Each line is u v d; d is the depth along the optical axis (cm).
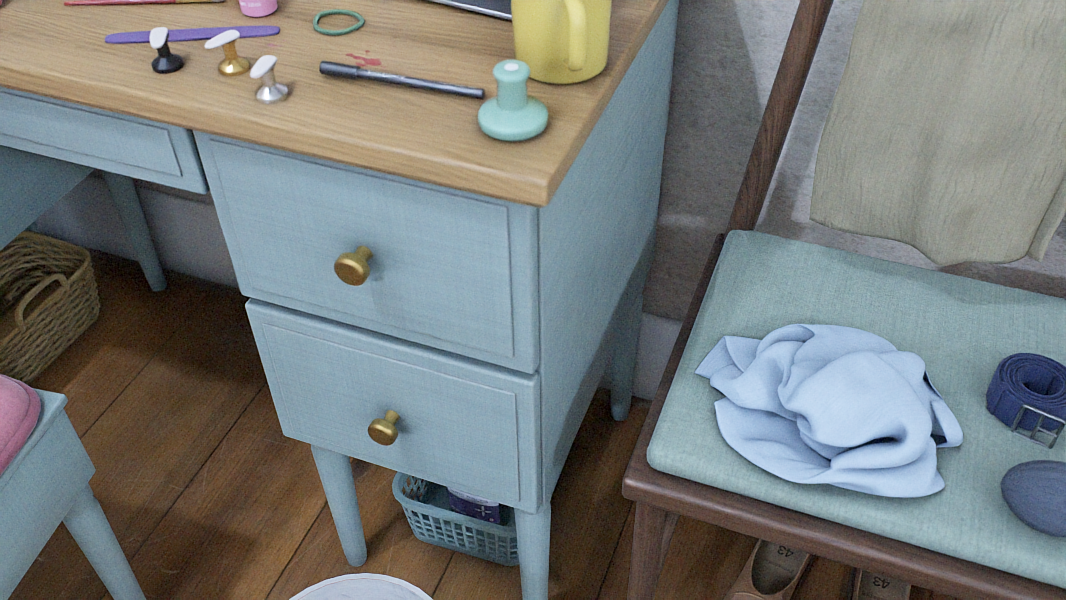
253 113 78.2
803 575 130.3
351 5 90.8
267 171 83.7
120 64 83.9
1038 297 103.6
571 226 88.5
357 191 81.3
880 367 87.5
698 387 95.4
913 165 91.2
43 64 84.0
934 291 104.5
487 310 85.3
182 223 169.1
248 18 89.3
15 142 94.1
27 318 153.9
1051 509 80.4
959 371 96.4
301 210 85.4
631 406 154.9
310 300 93.4
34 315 154.8
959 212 91.3
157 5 91.3
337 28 87.8
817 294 104.5
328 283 90.7
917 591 131.4
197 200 166.2
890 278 106.1
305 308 94.9
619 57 83.6
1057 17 78.7
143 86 81.3
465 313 86.6
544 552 115.8
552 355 93.2
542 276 83.4
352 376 99.2
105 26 88.6
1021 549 82.3
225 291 175.2
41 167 141.0
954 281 105.6
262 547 137.7
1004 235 92.9
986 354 98.0
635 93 99.9
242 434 152.1
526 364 88.6
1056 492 80.4
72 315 163.9
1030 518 81.6
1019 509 82.2
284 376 103.7
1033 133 85.2
